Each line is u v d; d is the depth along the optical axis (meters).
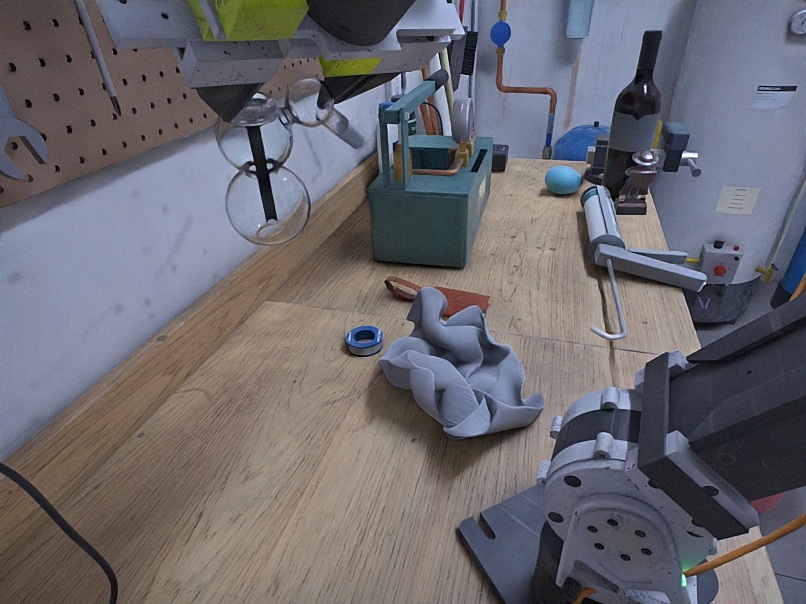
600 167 1.102
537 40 2.151
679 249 1.960
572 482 0.258
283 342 0.651
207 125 0.578
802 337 0.208
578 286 0.741
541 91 2.142
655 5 1.969
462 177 0.785
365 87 0.315
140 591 0.383
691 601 0.282
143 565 0.401
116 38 0.191
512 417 0.476
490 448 0.489
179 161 0.564
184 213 0.583
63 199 0.436
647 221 0.930
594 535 0.258
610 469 0.242
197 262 0.616
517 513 0.416
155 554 0.408
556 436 0.305
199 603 0.374
